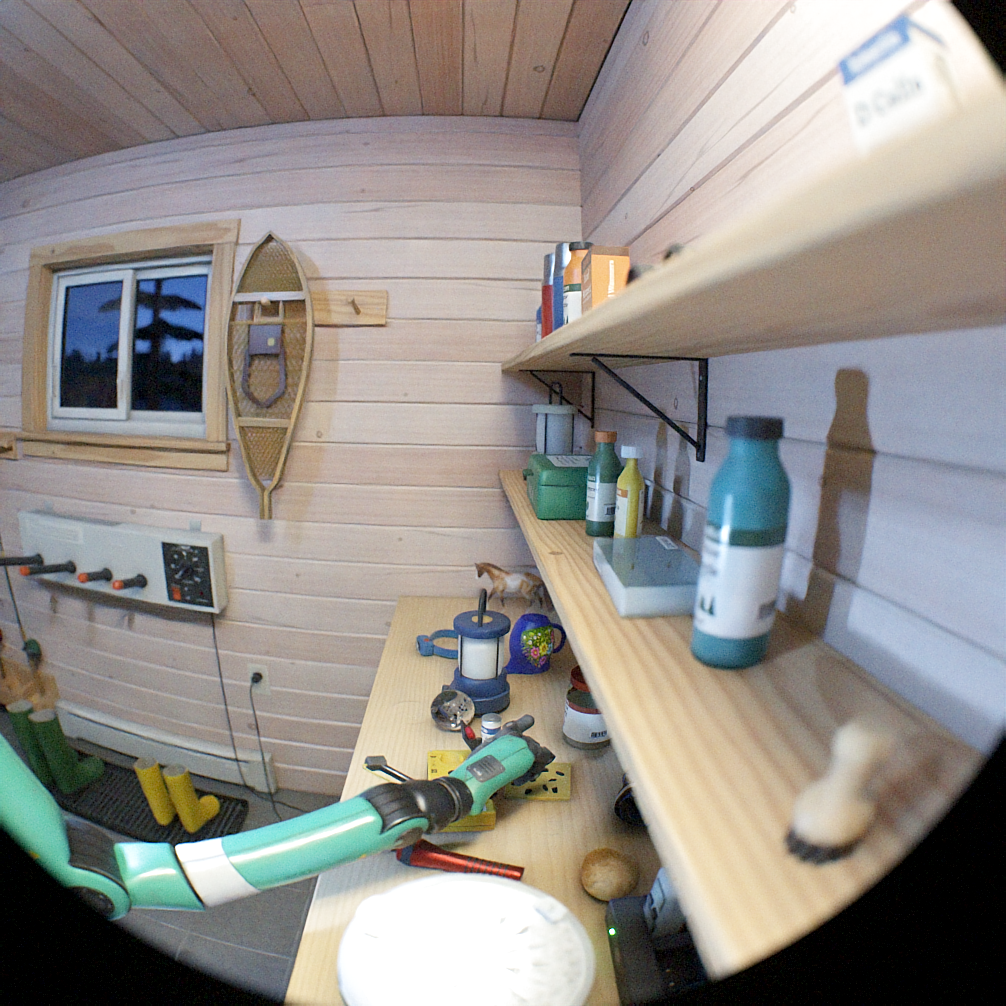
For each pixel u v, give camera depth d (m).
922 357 0.326
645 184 1.014
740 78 0.575
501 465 1.648
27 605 1.646
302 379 1.506
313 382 1.634
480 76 1.362
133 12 0.857
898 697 0.291
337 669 1.662
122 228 1.607
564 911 0.293
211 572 1.539
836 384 0.452
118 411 1.699
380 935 0.261
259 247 1.497
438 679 1.122
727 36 0.581
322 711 1.667
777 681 0.366
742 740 0.294
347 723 1.675
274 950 0.855
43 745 1.183
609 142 1.258
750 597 0.392
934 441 0.311
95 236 1.588
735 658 0.396
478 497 1.650
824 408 0.473
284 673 1.661
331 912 0.439
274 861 0.397
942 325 0.270
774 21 0.462
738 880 0.166
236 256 1.618
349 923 0.424
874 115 0.212
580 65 1.269
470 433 1.644
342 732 1.670
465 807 0.543
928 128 0.088
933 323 0.269
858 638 0.375
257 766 1.604
